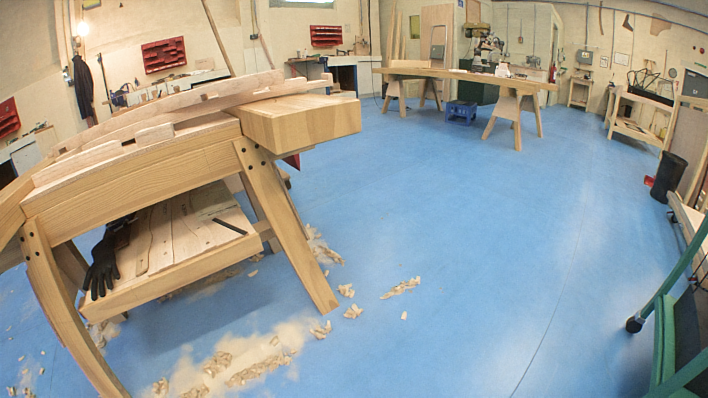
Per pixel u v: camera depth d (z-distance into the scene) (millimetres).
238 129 585
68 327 320
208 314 762
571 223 1059
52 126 2038
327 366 615
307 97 575
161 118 522
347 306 808
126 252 557
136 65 2714
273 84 531
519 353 561
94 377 344
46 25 1511
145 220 689
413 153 2034
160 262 511
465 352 608
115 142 415
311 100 520
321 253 1053
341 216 1292
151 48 2728
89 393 379
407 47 4809
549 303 688
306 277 727
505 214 1201
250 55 3845
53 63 1860
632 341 431
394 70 2934
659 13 2141
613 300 600
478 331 663
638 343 412
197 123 609
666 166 978
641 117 2927
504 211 1226
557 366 483
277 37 4007
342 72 4827
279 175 649
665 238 761
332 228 1207
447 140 2322
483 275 866
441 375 559
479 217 1200
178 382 518
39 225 297
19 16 1056
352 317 760
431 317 739
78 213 373
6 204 210
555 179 1515
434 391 520
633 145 2380
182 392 493
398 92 3169
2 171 1502
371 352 650
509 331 637
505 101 2027
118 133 482
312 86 648
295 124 432
